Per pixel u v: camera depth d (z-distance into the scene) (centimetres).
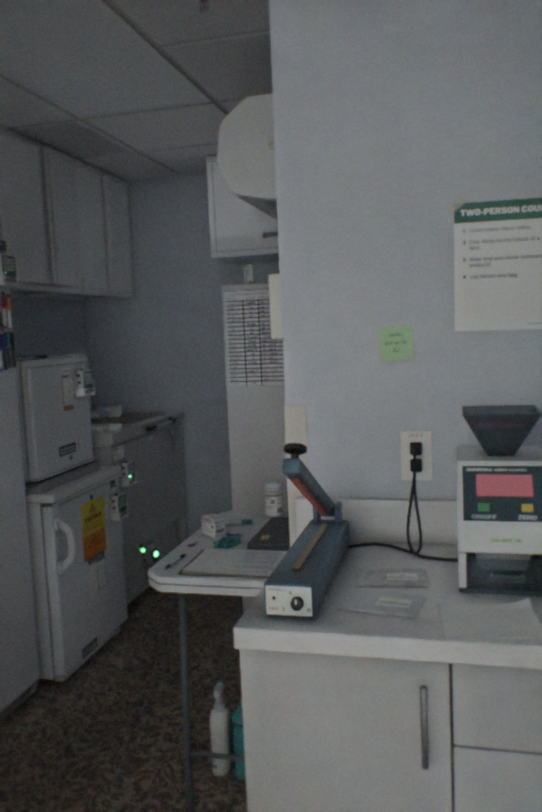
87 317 451.9
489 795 119.3
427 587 139.0
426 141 160.2
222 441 439.4
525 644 113.0
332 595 137.3
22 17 211.2
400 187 162.6
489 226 158.9
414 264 163.7
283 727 126.8
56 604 291.4
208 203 425.2
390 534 169.1
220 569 203.1
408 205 162.6
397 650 117.8
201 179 424.7
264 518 259.2
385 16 159.4
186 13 212.7
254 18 218.0
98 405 456.7
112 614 335.3
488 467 138.7
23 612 277.2
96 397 456.4
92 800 222.6
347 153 164.6
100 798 223.4
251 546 222.4
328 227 167.4
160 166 402.5
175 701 280.6
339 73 163.1
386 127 161.9
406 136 161.1
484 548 133.0
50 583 291.0
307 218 168.4
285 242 170.2
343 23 161.7
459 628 120.0
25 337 388.5
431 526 166.6
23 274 326.2
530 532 130.8
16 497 274.0
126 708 276.9
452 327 163.2
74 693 290.4
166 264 435.6
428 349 165.0
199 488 446.3
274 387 331.7
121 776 234.1
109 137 340.6
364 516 170.1
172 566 209.7
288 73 165.8
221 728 230.1
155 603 384.6
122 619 345.2
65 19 213.7
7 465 268.9
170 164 398.7
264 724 127.6
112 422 394.2
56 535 289.6
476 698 118.0
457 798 120.7
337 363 170.4
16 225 322.0
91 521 317.4
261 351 331.2
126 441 366.5
